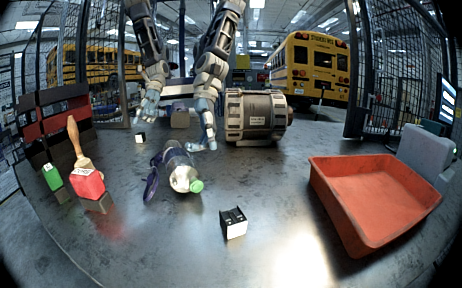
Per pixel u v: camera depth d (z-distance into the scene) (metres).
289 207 0.217
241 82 2.298
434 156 0.112
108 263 0.109
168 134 0.569
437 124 0.157
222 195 0.255
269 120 0.395
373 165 0.256
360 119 0.431
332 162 0.266
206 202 0.239
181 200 0.241
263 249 0.152
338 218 0.153
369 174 0.255
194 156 0.397
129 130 0.640
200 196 0.252
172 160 0.260
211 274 0.123
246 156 0.392
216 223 0.197
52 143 0.438
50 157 0.303
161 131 0.608
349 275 0.085
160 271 0.119
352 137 0.466
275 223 0.190
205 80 0.353
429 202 0.083
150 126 0.689
